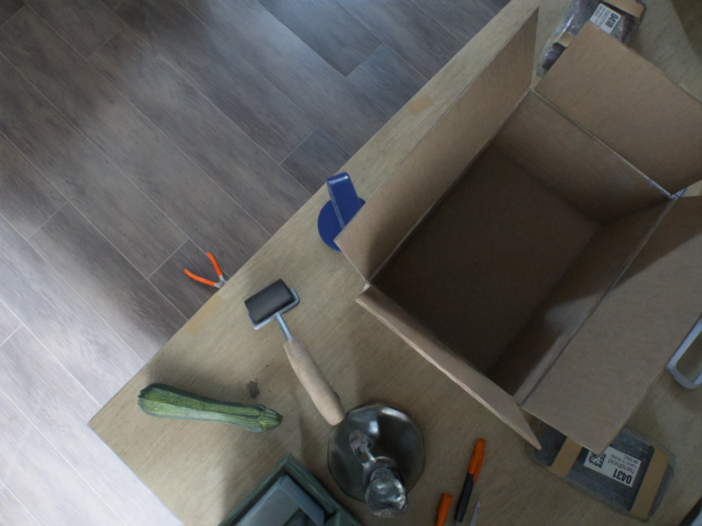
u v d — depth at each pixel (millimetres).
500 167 569
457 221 561
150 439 532
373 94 1497
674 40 597
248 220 1443
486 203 564
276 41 1521
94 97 1496
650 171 428
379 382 540
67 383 1379
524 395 409
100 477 1345
